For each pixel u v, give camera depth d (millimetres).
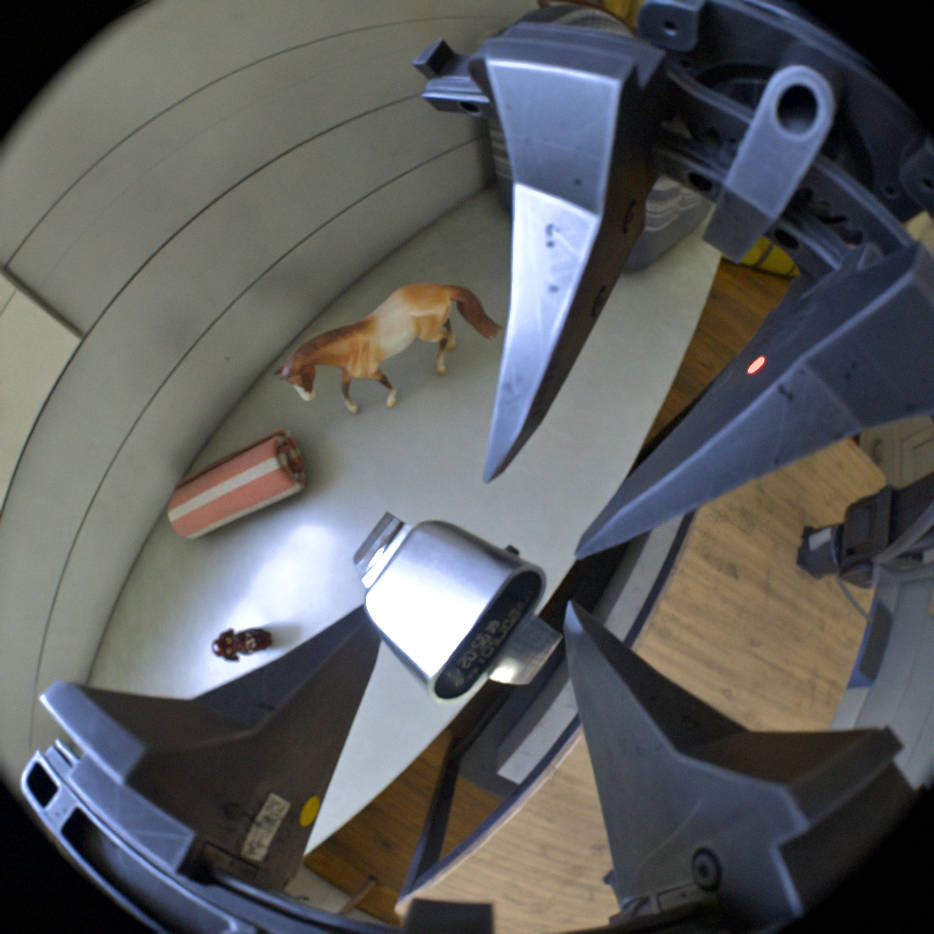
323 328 444
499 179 447
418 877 212
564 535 325
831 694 195
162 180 157
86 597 265
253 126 188
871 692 389
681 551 300
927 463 393
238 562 338
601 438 356
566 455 353
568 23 146
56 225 91
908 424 508
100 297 172
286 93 182
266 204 272
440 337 338
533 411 65
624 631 528
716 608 266
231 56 106
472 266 462
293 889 370
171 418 326
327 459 373
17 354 104
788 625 244
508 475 351
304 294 409
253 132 194
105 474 263
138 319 224
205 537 351
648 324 406
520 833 202
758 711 216
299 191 293
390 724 271
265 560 337
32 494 164
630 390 373
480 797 608
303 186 292
